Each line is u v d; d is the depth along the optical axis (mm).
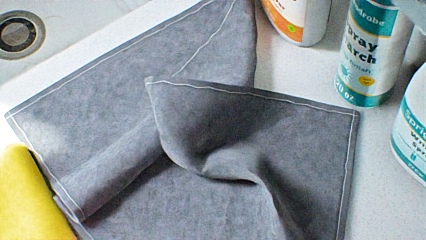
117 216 883
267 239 856
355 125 926
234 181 898
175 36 987
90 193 873
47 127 934
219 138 909
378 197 890
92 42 991
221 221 877
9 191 883
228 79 933
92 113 941
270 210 854
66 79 963
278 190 886
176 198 891
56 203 881
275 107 933
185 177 902
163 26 993
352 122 928
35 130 933
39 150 921
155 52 974
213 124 900
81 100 949
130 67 965
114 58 974
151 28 993
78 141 924
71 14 1363
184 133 883
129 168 887
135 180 901
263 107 928
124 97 949
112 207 887
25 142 926
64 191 879
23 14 1364
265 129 926
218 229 873
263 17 1001
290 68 967
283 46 981
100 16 1360
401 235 869
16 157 890
